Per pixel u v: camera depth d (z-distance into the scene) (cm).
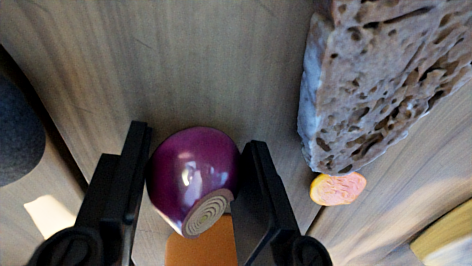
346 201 14.9
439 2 6.5
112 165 7.7
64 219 12.3
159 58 7.5
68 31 6.5
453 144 14.1
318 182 12.9
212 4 6.7
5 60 7.3
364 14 6.4
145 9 6.5
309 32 7.6
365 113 9.0
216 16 7.0
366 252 26.3
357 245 24.0
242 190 9.5
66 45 6.7
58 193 10.9
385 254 28.3
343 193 14.2
